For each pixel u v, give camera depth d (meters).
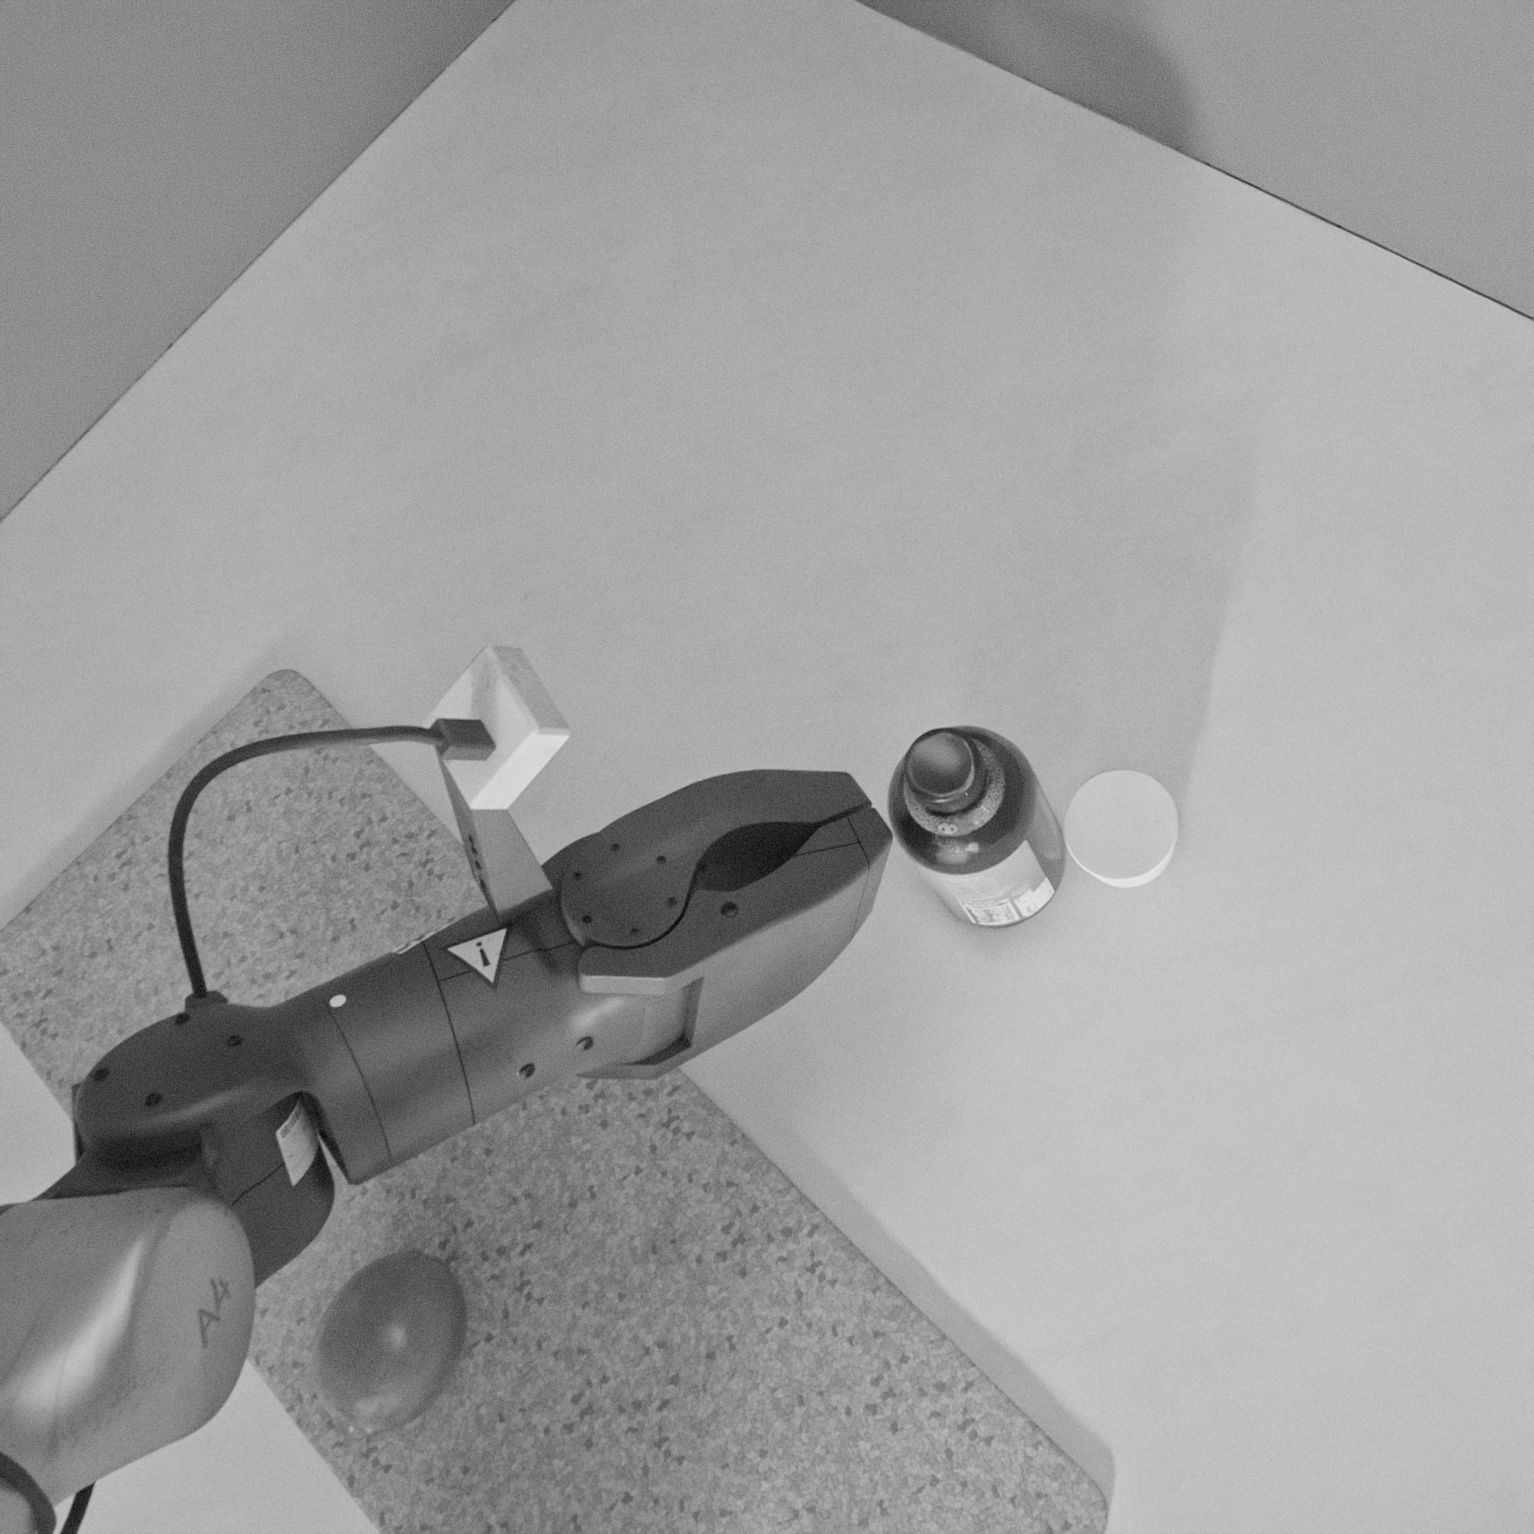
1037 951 0.804
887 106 1.066
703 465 0.956
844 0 1.114
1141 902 0.810
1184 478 0.917
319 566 0.954
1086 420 0.941
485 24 1.141
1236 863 0.814
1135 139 1.030
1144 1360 0.713
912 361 0.973
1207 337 0.957
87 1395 0.465
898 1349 0.724
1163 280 0.979
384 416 0.998
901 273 1.003
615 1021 0.626
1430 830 0.810
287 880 0.862
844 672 0.886
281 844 0.872
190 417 1.016
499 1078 0.605
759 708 0.881
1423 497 0.894
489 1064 0.602
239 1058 0.565
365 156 1.100
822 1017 0.801
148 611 0.953
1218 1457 0.692
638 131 1.081
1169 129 1.011
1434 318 0.946
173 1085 0.554
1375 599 0.870
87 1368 0.468
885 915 0.821
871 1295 0.736
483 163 1.084
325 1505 0.720
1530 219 0.874
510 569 0.938
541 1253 0.760
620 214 1.050
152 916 0.860
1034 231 1.006
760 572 0.919
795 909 0.645
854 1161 0.767
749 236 1.030
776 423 0.964
